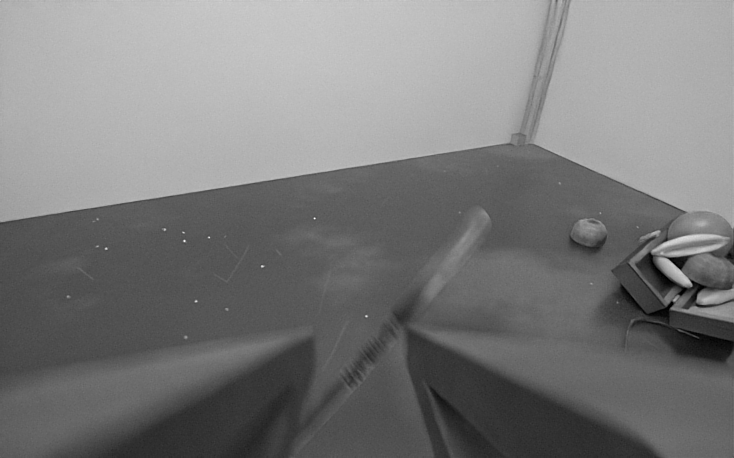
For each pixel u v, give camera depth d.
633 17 0.781
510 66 0.950
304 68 0.753
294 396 0.078
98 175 0.699
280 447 0.069
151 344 0.459
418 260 0.611
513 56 0.939
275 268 0.585
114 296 0.526
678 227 0.562
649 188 0.821
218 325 0.487
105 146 0.681
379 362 0.446
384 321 0.500
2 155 0.628
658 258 0.558
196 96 0.700
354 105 0.834
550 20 0.918
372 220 0.710
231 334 0.475
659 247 0.550
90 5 0.581
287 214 0.720
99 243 0.628
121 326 0.481
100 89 0.637
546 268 0.602
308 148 0.840
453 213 0.739
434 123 0.942
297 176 0.860
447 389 0.065
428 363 0.076
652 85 0.775
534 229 0.698
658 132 0.783
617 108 0.847
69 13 0.575
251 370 0.055
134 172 0.721
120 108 0.662
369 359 0.085
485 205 0.769
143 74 0.651
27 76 0.592
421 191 0.814
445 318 0.507
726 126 0.682
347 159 0.893
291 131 0.805
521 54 0.945
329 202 0.763
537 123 1.043
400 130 0.912
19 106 0.606
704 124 0.711
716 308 0.503
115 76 0.636
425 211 0.743
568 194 0.819
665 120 0.767
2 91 0.588
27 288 0.535
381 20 0.767
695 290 0.527
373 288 0.553
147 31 0.624
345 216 0.719
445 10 0.811
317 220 0.705
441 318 0.507
